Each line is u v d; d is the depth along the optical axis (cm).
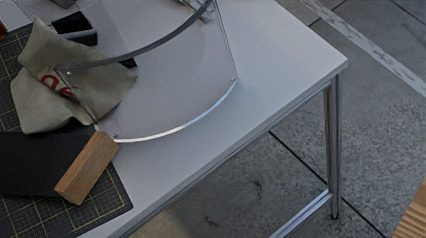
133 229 95.8
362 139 198.7
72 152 95.1
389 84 210.6
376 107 205.4
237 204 186.7
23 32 111.6
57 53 96.7
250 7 114.5
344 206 185.8
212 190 189.4
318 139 198.9
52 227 90.6
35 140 97.4
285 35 110.6
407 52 218.1
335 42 221.2
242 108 102.0
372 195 187.7
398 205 185.7
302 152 196.3
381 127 201.1
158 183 94.6
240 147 103.3
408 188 188.8
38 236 89.8
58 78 100.2
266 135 200.0
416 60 216.1
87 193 92.9
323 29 224.6
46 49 95.9
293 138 199.2
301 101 108.3
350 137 199.1
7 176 94.0
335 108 121.4
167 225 183.2
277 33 110.9
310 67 106.5
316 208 161.1
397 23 225.7
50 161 94.6
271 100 102.8
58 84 99.4
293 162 194.4
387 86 210.1
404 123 201.8
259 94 103.5
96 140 92.6
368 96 207.9
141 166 96.3
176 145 98.3
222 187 189.9
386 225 182.2
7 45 109.9
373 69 214.2
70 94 98.5
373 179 190.6
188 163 96.4
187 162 96.5
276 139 200.0
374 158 194.7
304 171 192.5
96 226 90.6
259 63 107.2
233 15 113.4
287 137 199.5
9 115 101.6
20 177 93.6
